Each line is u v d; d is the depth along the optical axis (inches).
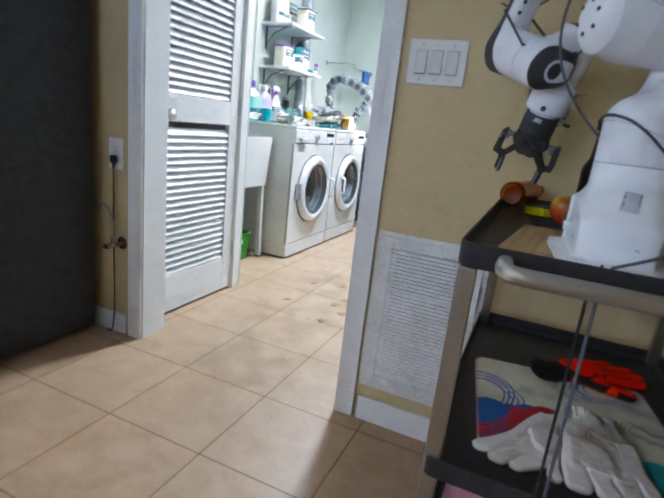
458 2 52.51
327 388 74.03
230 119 99.98
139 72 71.82
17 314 70.76
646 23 24.17
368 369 65.31
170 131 85.61
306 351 85.20
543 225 40.50
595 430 33.65
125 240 80.19
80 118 73.76
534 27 49.96
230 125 100.39
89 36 72.39
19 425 58.25
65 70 69.99
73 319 80.02
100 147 78.81
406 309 62.91
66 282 77.34
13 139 65.17
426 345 61.32
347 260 146.00
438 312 59.76
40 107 67.69
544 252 28.05
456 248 57.52
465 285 25.73
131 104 73.62
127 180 77.69
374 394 66.08
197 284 101.03
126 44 72.59
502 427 34.18
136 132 74.25
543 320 55.04
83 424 59.70
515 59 37.73
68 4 68.41
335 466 57.31
